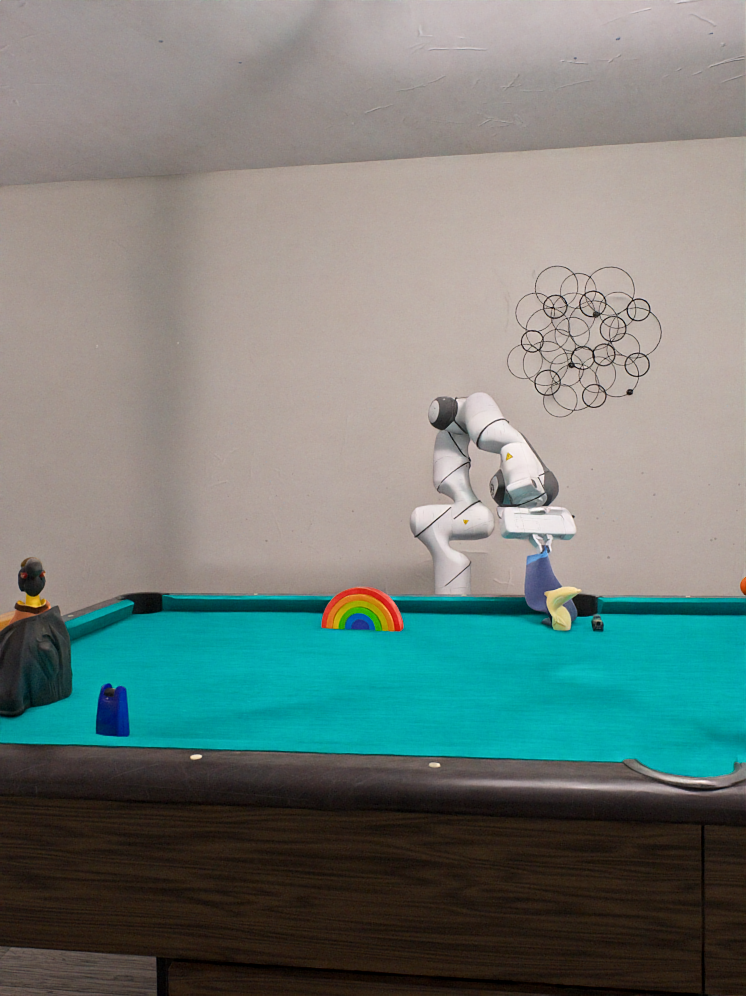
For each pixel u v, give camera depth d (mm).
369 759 1013
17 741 1101
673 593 3204
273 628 2067
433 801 937
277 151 3190
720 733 1213
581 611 2259
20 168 3325
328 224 3338
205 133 3008
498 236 3249
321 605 2281
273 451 3399
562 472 3245
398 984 950
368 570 3362
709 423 3165
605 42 2404
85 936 1014
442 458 2574
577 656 1714
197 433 3440
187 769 998
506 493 2213
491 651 1772
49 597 3553
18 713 1356
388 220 3305
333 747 1057
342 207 3328
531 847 937
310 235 3349
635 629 1982
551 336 3234
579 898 932
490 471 3283
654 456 3197
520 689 1468
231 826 984
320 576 3390
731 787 915
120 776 996
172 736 1239
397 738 1214
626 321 3194
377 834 961
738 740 1182
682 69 2577
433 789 944
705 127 3026
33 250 3511
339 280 3339
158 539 3478
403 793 945
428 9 2216
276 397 3390
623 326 3196
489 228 3253
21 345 3533
